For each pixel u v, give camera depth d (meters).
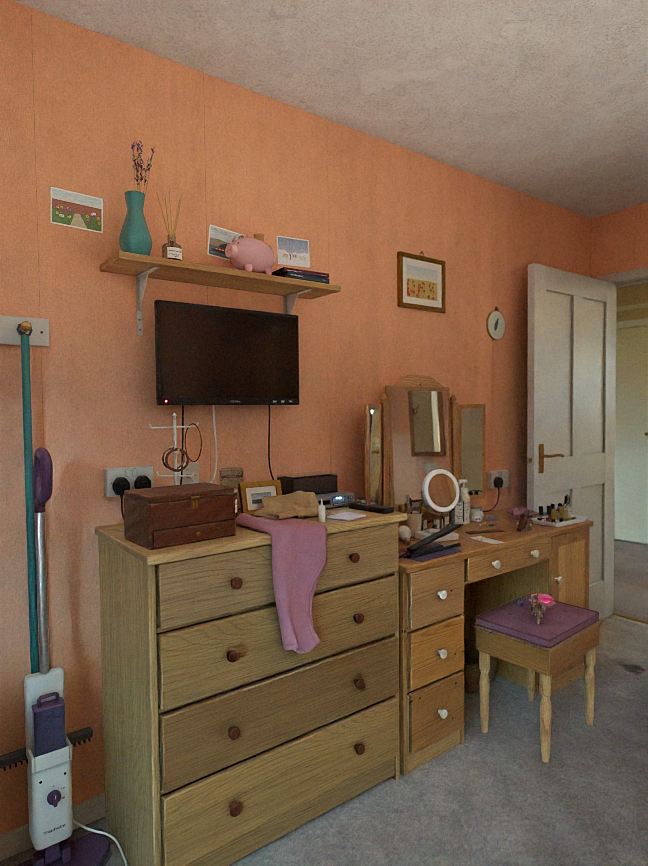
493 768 2.000
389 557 1.868
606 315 3.307
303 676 1.669
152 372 1.852
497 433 2.963
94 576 1.757
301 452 2.216
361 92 2.064
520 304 3.057
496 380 2.947
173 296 1.888
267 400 1.987
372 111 2.197
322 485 2.041
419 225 2.578
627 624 3.310
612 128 2.350
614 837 1.673
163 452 1.880
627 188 2.998
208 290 1.963
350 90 2.051
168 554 1.397
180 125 1.888
